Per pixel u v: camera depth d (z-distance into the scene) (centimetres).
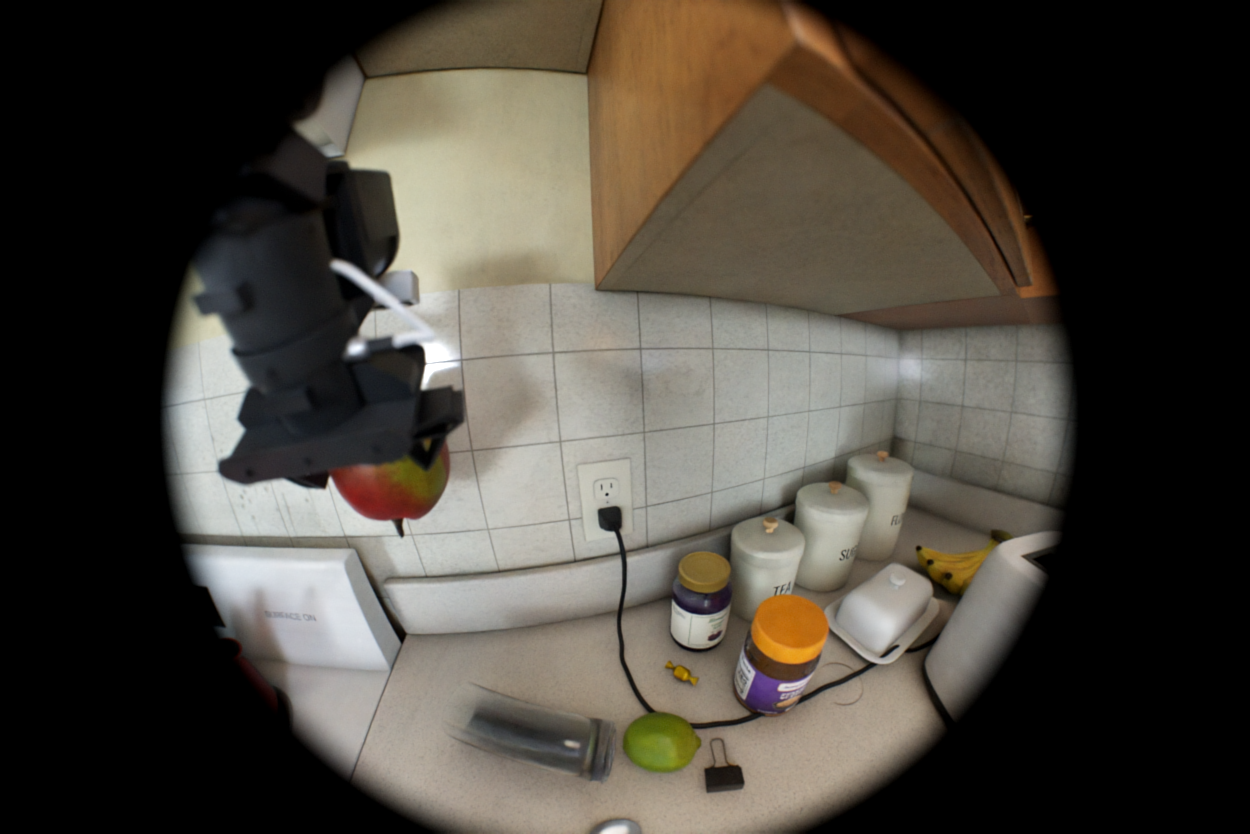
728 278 28.2
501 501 33.1
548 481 34.4
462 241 27.3
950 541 35.4
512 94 24.5
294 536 24.8
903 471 35.5
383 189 10.7
